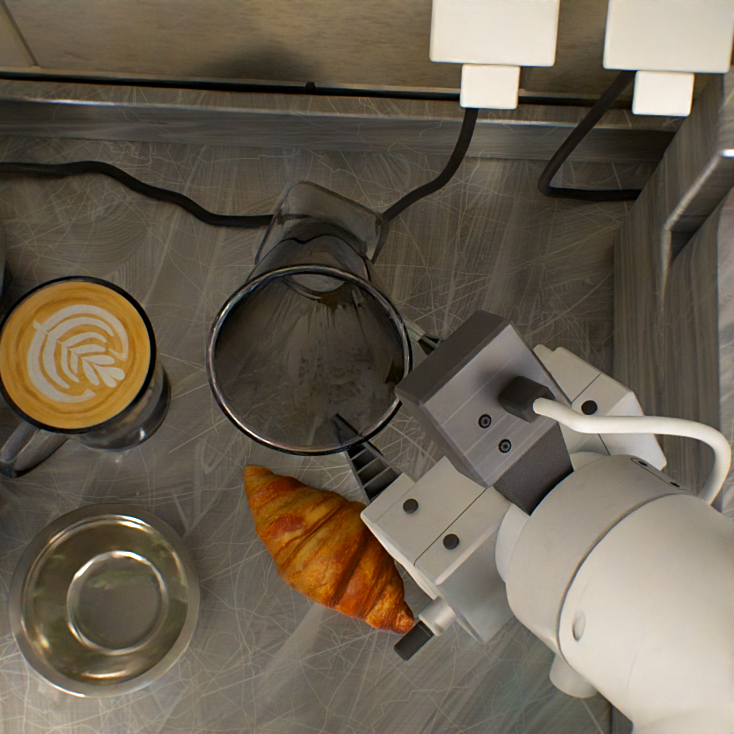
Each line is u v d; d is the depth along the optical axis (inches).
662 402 26.73
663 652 16.34
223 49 30.75
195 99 31.88
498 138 32.67
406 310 33.16
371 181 33.91
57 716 31.06
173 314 33.16
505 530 18.93
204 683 31.21
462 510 19.43
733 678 15.62
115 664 30.90
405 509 19.82
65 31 30.29
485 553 19.14
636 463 18.63
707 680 15.83
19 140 34.17
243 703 31.10
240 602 31.61
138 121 32.76
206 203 33.79
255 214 33.72
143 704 31.11
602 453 19.64
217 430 32.51
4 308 33.20
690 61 21.54
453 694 31.13
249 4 28.55
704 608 16.23
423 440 32.44
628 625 16.78
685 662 16.09
